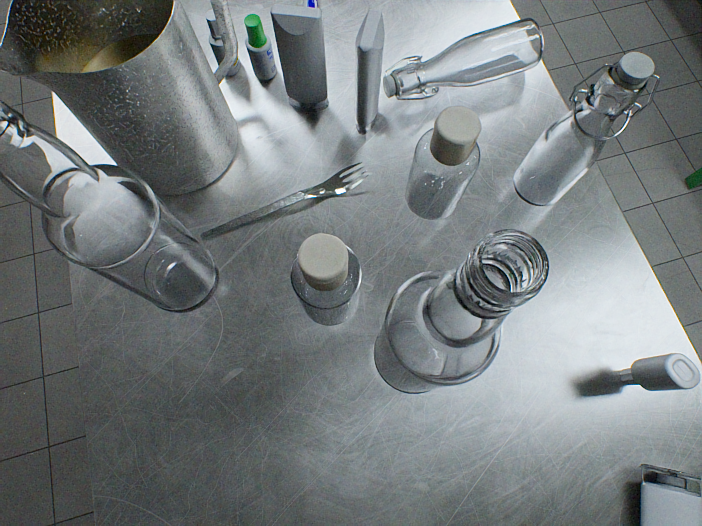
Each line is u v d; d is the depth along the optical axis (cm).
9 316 136.7
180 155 43.8
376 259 47.6
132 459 41.5
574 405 43.0
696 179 146.3
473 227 48.8
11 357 132.8
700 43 169.7
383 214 49.2
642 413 42.8
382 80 54.8
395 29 57.3
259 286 46.7
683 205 148.6
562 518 40.0
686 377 36.4
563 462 41.4
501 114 53.3
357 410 42.8
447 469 41.2
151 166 44.1
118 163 45.5
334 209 49.4
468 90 54.4
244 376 43.8
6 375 131.2
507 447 41.8
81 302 46.1
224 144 48.1
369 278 46.9
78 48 42.3
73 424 127.0
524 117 53.2
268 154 51.6
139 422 42.5
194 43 38.7
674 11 174.6
